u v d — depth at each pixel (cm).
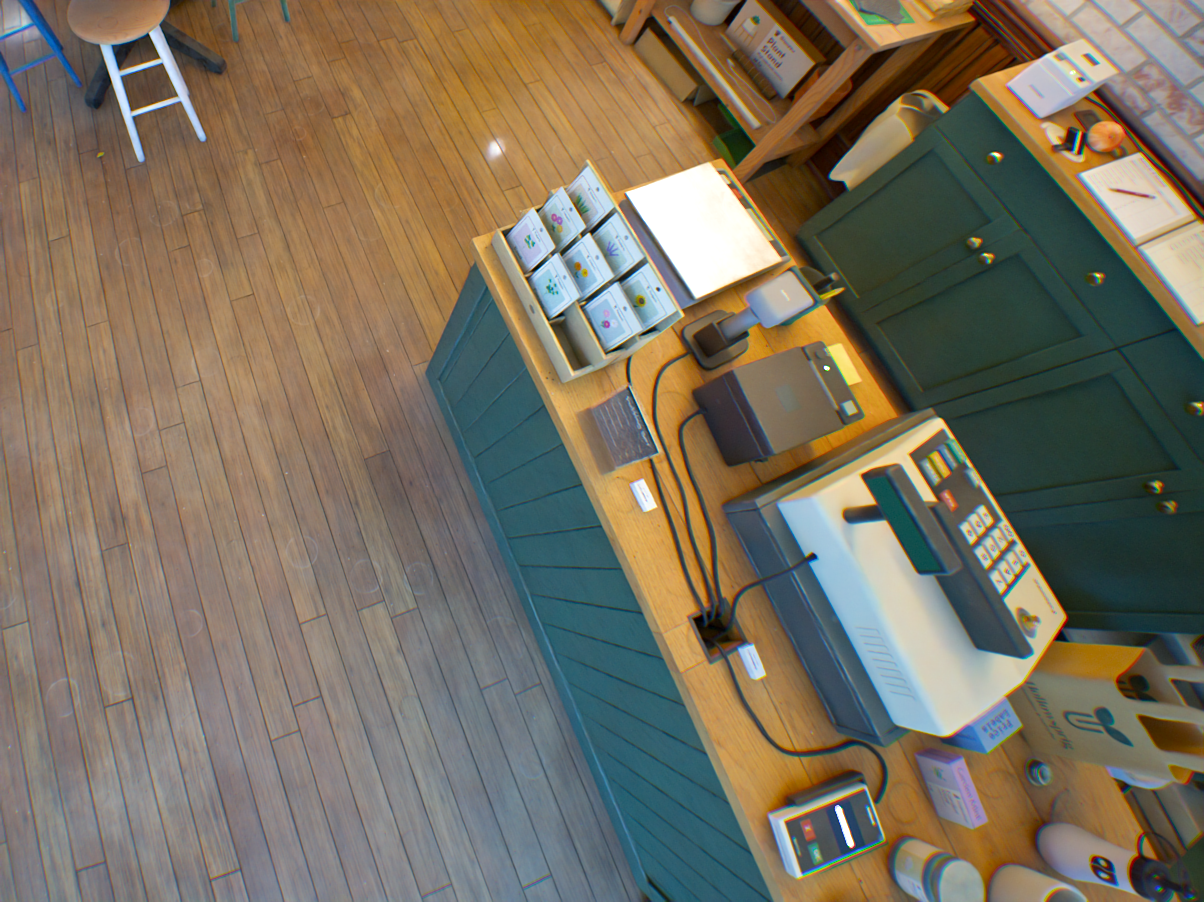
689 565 91.1
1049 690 73.1
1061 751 73.0
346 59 259.2
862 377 104.4
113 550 174.5
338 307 209.1
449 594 170.3
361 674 161.1
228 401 194.7
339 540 176.7
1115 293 125.2
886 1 163.9
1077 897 63.9
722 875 93.8
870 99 198.5
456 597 169.9
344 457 187.3
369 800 147.7
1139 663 67.2
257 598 169.5
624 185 231.9
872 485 70.7
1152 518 126.8
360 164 235.0
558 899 137.3
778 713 81.7
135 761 150.8
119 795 147.1
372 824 145.2
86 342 202.8
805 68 213.6
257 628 166.0
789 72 220.5
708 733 80.9
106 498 181.0
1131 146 132.7
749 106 224.9
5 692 157.1
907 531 67.1
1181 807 122.5
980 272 156.0
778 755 79.2
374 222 223.8
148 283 212.6
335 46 262.2
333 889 138.7
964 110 147.9
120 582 170.7
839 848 70.9
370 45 262.6
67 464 185.2
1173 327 115.5
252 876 139.7
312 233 221.6
